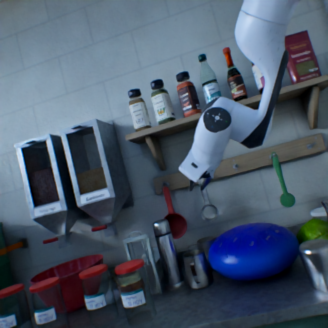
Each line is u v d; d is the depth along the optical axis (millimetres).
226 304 794
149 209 1324
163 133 1230
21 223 1434
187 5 1330
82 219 1379
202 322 733
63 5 1440
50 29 1448
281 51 621
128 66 1368
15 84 1470
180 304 873
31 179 1220
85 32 1414
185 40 1325
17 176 1448
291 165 1225
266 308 717
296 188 1218
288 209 1220
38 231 1416
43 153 1408
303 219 1208
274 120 1244
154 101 1177
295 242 871
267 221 1233
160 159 1244
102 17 1401
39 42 1456
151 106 1341
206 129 667
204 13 1315
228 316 728
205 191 1195
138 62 1360
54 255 1397
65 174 1237
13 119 1464
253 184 1248
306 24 1236
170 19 1342
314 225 903
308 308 683
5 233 1447
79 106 1404
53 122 1425
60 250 1392
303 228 937
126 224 1340
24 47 1469
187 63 1320
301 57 1080
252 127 714
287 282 828
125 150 1355
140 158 1341
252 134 715
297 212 1213
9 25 1489
